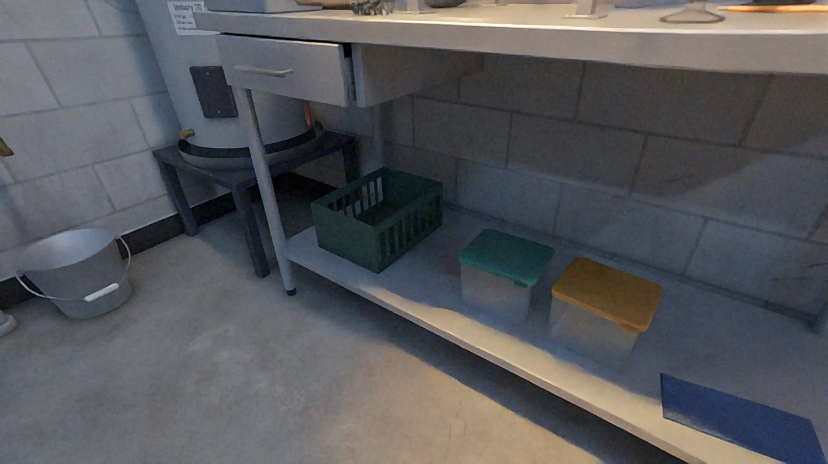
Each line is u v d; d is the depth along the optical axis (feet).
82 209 4.918
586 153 3.937
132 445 3.240
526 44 1.796
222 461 3.111
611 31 1.588
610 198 3.998
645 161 3.660
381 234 4.619
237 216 6.420
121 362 3.949
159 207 5.623
